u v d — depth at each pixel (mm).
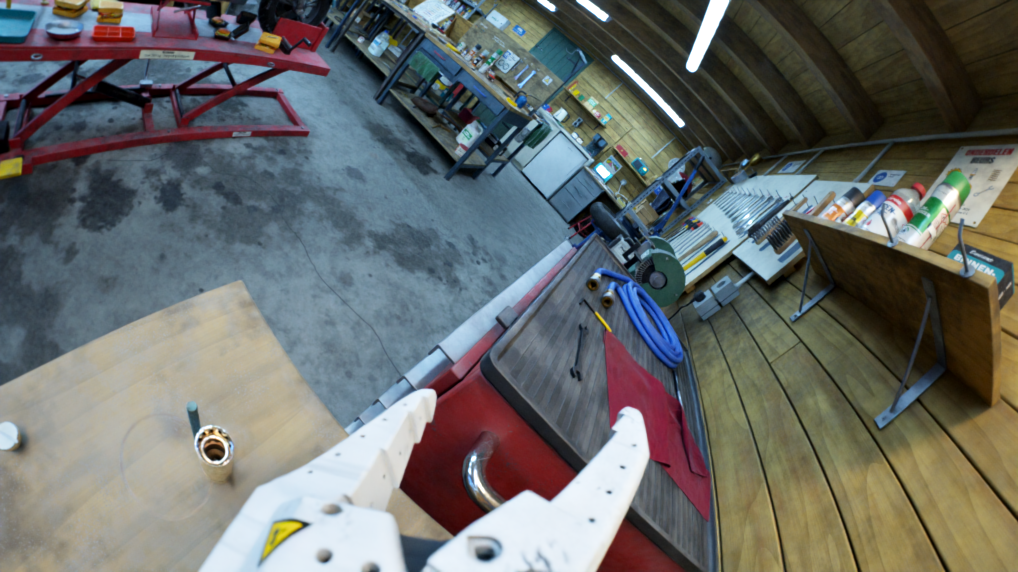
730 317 918
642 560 300
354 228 1636
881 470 218
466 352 359
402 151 2561
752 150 2383
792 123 1343
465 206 2757
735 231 1321
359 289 1433
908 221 333
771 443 445
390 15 2930
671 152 4449
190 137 1010
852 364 396
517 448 298
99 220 536
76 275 416
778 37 1036
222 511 117
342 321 1264
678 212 3193
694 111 2935
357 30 3006
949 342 180
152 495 86
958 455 116
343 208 1656
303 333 1093
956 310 155
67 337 341
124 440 87
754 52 1288
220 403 157
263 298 1032
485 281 2262
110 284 531
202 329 171
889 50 454
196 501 107
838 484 269
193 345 160
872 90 684
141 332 129
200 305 178
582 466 275
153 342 134
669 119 4060
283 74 1916
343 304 1317
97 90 458
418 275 1801
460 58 2518
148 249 702
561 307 461
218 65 1095
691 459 458
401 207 2071
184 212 886
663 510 323
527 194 4308
